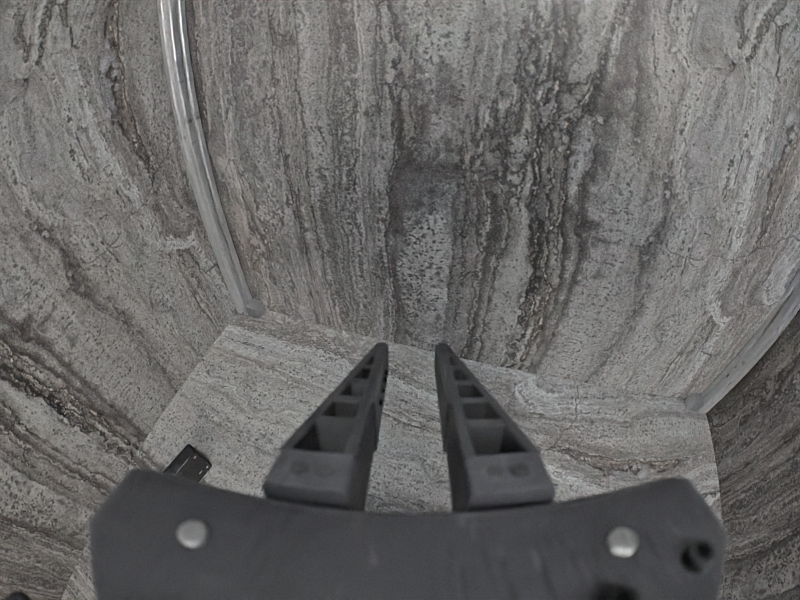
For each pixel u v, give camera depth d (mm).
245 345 586
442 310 512
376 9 255
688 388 453
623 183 300
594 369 497
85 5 148
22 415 196
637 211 313
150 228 391
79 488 268
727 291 316
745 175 219
